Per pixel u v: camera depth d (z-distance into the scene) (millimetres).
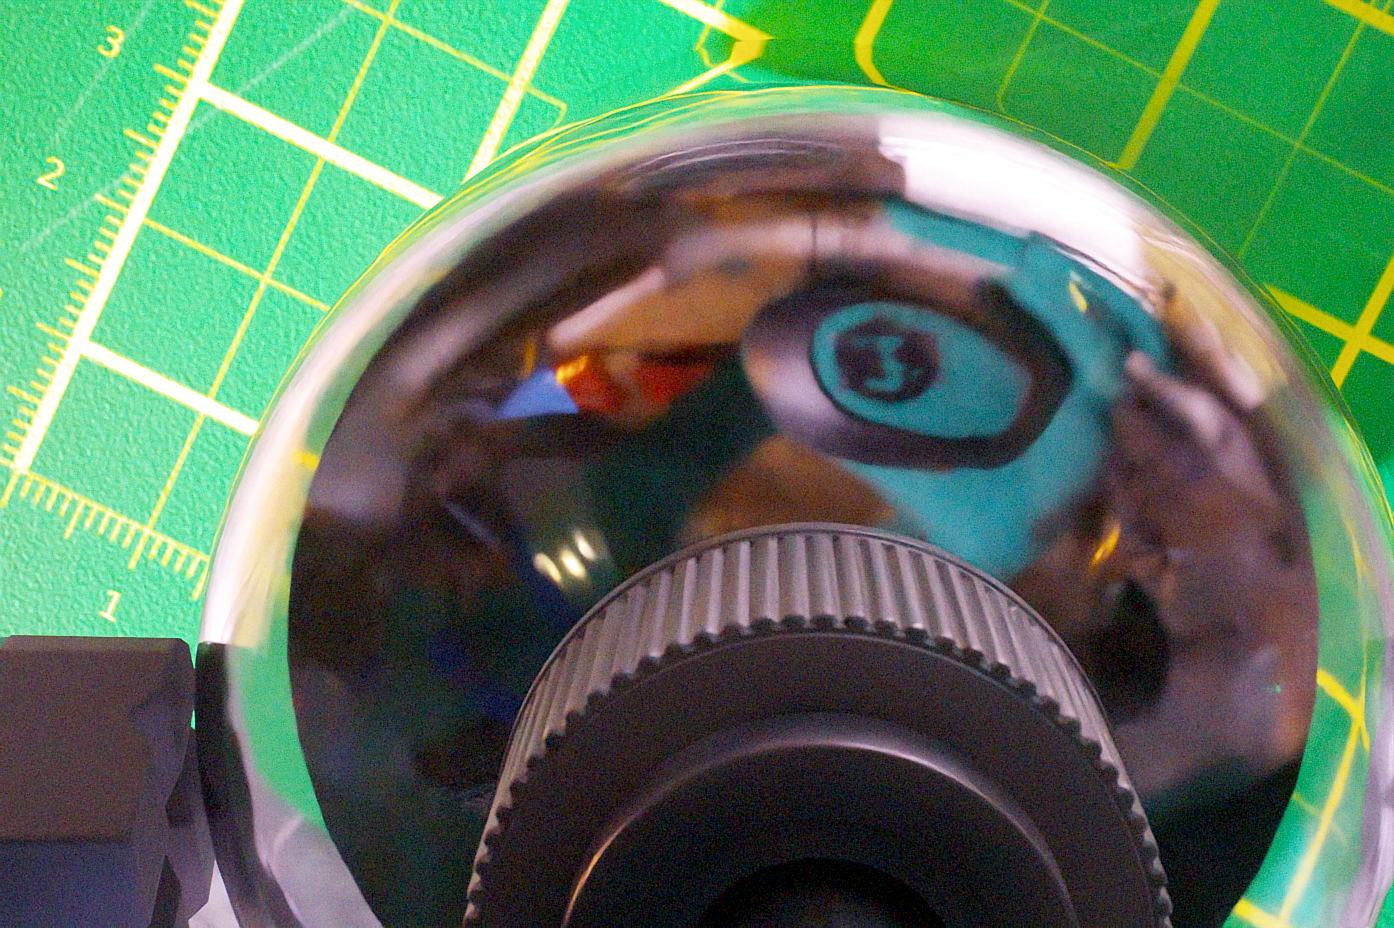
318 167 270
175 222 271
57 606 277
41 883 158
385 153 270
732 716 127
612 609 142
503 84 268
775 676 126
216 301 272
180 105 269
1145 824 128
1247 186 269
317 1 268
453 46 268
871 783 122
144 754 160
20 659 166
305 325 272
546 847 128
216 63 269
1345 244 270
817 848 123
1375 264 270
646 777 127
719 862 123
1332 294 270
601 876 123
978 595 139
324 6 268
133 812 157
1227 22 267
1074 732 127
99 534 276
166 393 274
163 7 268
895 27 267
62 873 157
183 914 168
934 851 122
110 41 268
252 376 273
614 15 267
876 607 129
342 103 269
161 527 276
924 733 127
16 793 158
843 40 267
